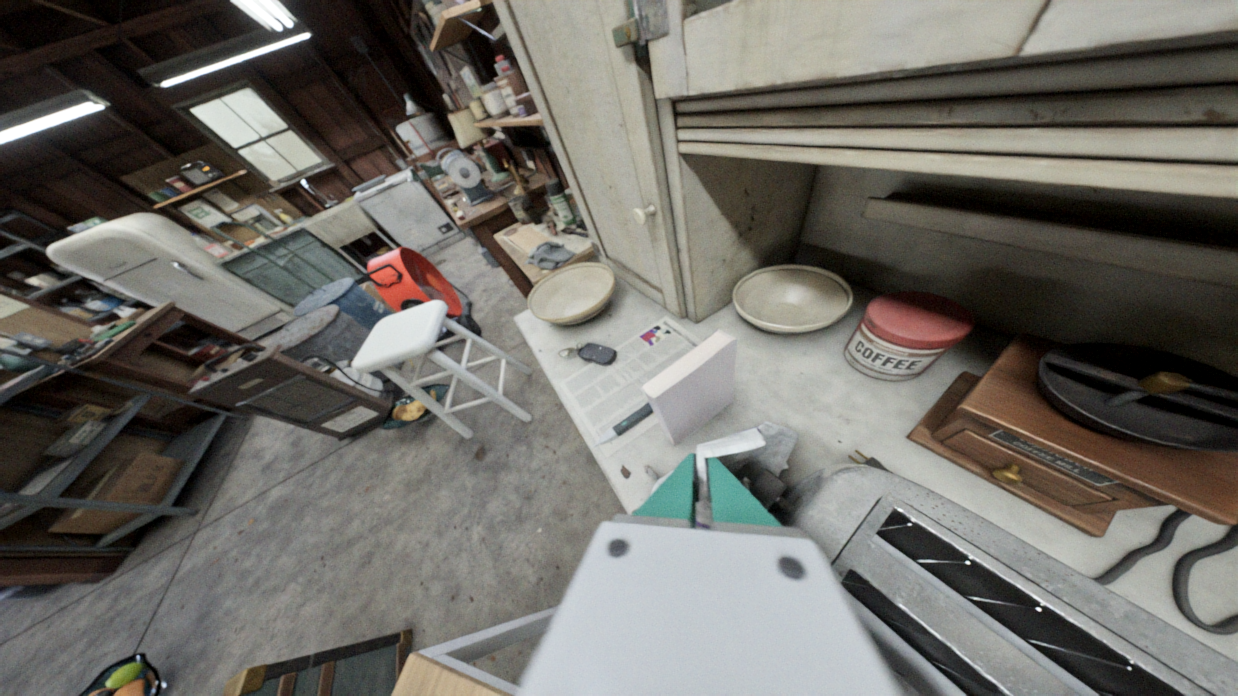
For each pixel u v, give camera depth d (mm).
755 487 252
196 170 2876
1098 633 146
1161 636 141
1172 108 115
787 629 56
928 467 348
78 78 2444
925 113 169
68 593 1658
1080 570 268
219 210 3180
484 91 1206
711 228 456
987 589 185
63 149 2579
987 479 322
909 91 170
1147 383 230
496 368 1938
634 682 50
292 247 3296
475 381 1290
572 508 1199
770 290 584
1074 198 306
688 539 83
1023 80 138
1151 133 121
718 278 547
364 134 3429
